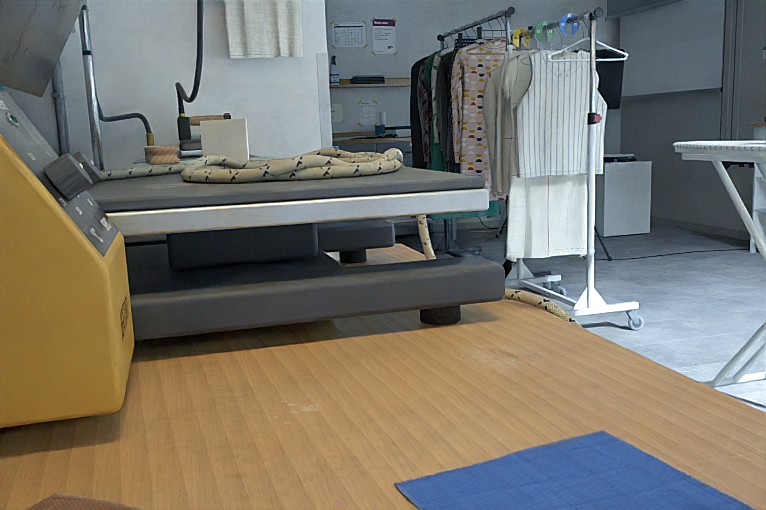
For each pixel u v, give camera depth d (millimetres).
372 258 946
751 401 2465
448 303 596
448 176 606
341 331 606
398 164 696
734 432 382
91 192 585
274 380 492
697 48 5807
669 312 3642
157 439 403
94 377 387
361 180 599
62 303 376
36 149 421
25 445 401
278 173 615
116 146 2453
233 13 2412
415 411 428
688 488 323
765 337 3169
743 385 2615
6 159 358
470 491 329
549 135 3364
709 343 3117
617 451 363
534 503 316
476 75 3998
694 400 428
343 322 634
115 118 2275
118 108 2436
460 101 3999
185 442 397
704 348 3052
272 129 2587
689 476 334
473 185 587
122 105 2438
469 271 597
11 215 363
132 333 501
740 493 320
